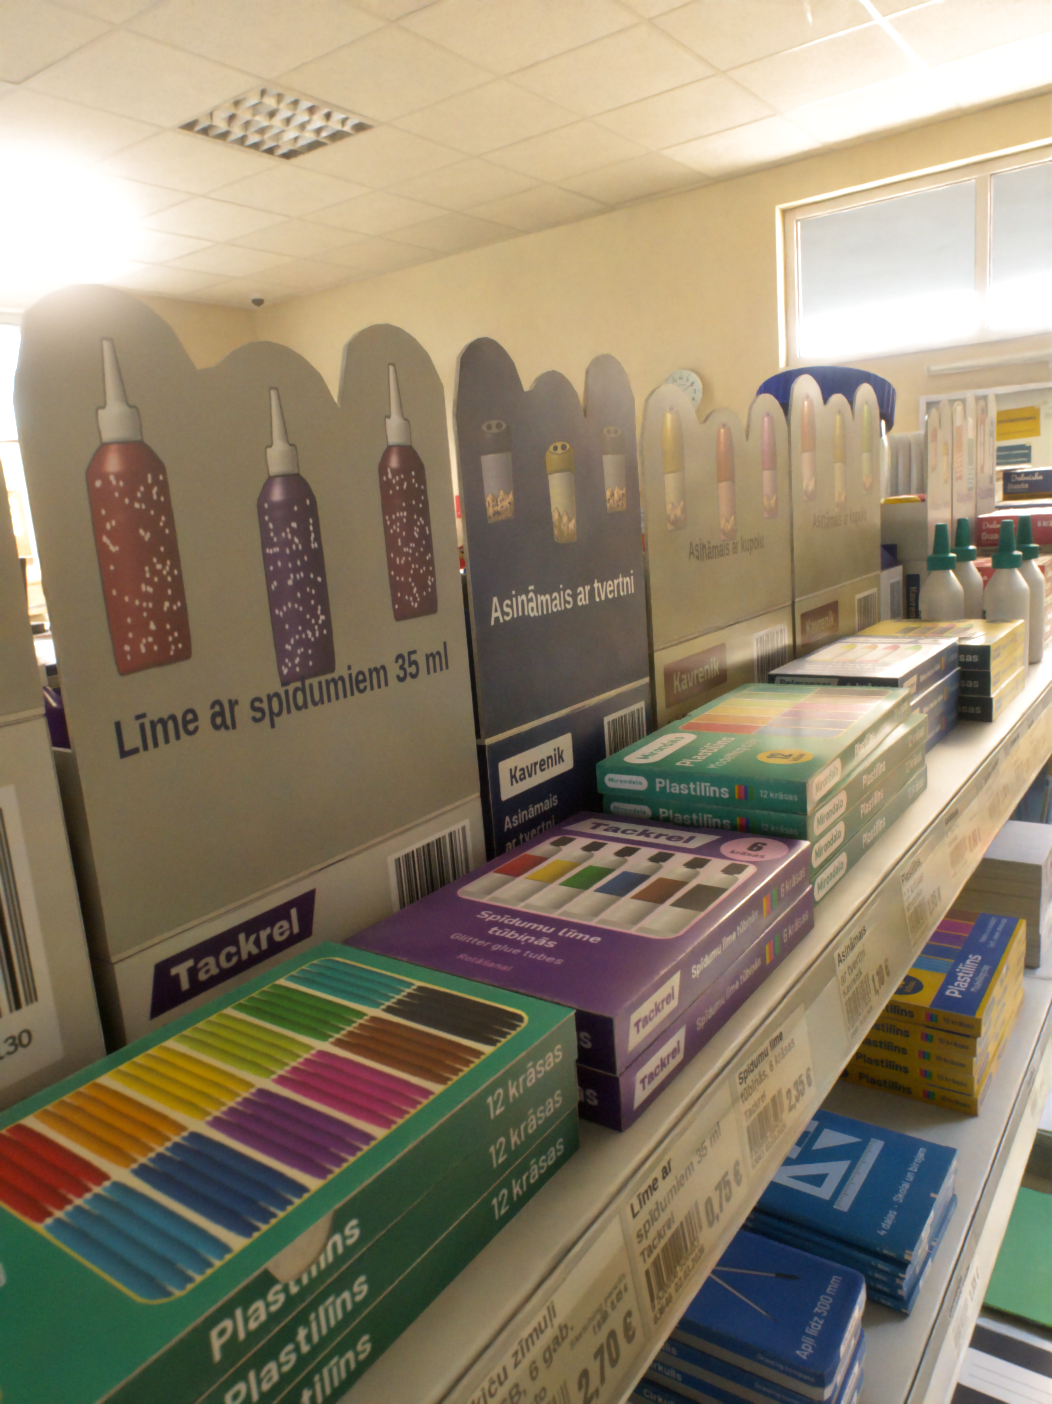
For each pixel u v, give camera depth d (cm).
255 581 30.8
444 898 36.0
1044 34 371.7
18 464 602.8
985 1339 95.6
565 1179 26.1
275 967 30.2
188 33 319.1
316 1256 19.2
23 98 356.1
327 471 33.0
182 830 29.1
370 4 310.4
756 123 440.0
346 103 383.2
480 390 39.3
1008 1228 115.2
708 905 33.6
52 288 614.2
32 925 25.6
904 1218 59.3
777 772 41.3
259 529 30.9
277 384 31.1
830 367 88.4
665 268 547.5
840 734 46.5
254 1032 26.4
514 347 613.7
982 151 450.2
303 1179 20.4
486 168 470.2
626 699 49.8
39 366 25.0
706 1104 29.2
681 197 534.3
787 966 36.5
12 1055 25.4
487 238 594.1
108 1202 20.2
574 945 31.4
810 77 394.3
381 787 35.8
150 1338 16.7
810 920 39.1
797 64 381.0
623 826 42.3
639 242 553.1
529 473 42.2
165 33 317.9
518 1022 25.9
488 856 41.9
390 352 35.1
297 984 29.0
